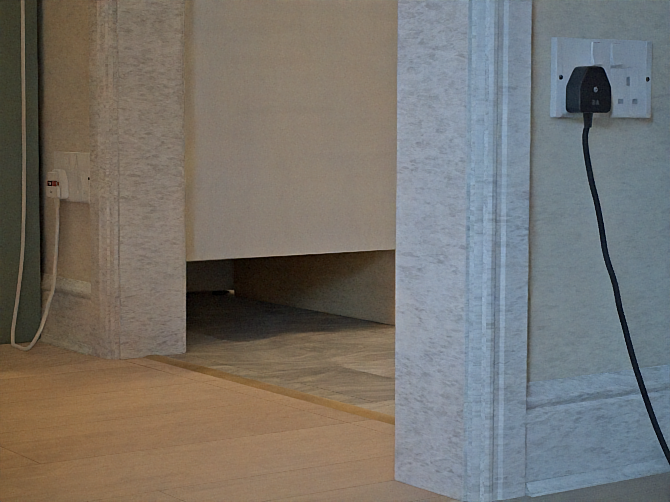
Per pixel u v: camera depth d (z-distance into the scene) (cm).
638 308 179.7
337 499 167.3
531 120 168.2
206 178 278.6
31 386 236.2
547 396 170.3
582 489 172.1
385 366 256.1
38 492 169.9
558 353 172.9
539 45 168.1
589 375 175.5
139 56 260.3
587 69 168.1
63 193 272.9
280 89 286.3
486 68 162.5
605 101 170.0
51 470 180.5
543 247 170.5
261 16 282.8
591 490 171.7
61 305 276.8
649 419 179.8
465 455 166.2
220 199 280.6
